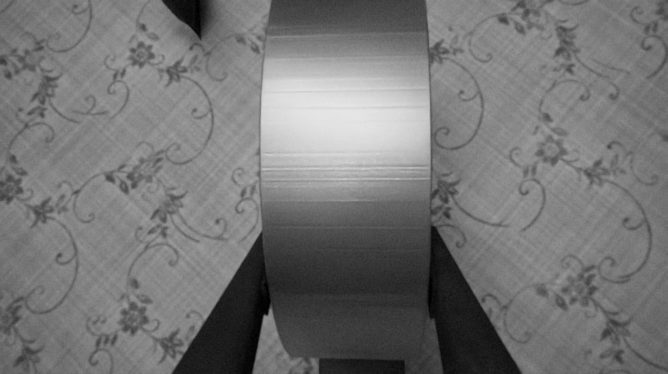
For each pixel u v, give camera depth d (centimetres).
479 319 13.5
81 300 29.8
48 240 30.7
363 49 14.2
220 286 29.3
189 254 29.8
